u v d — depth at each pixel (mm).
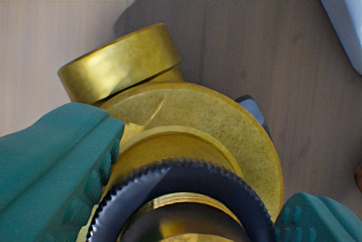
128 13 155
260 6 158
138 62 108
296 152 167
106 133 61
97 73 108
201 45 158
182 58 158
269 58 161
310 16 160
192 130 96
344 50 162
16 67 155
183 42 158
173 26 157
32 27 153
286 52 161
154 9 155
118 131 66
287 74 162
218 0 156
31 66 155
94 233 67
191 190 67
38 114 157
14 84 155
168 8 156
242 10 158
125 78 108
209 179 67
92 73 108
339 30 157
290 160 167
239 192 67
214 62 159
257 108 128
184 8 156
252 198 68
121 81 108
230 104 96
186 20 157
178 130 96
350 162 169
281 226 77
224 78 161
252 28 159
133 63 108
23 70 155
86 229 98
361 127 167
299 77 163
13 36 153
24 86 156
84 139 55
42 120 58
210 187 67
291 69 162
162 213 59
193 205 61
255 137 98
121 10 154
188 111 96
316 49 162
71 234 51
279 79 162
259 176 99
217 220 57
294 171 168
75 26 154
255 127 98
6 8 152
